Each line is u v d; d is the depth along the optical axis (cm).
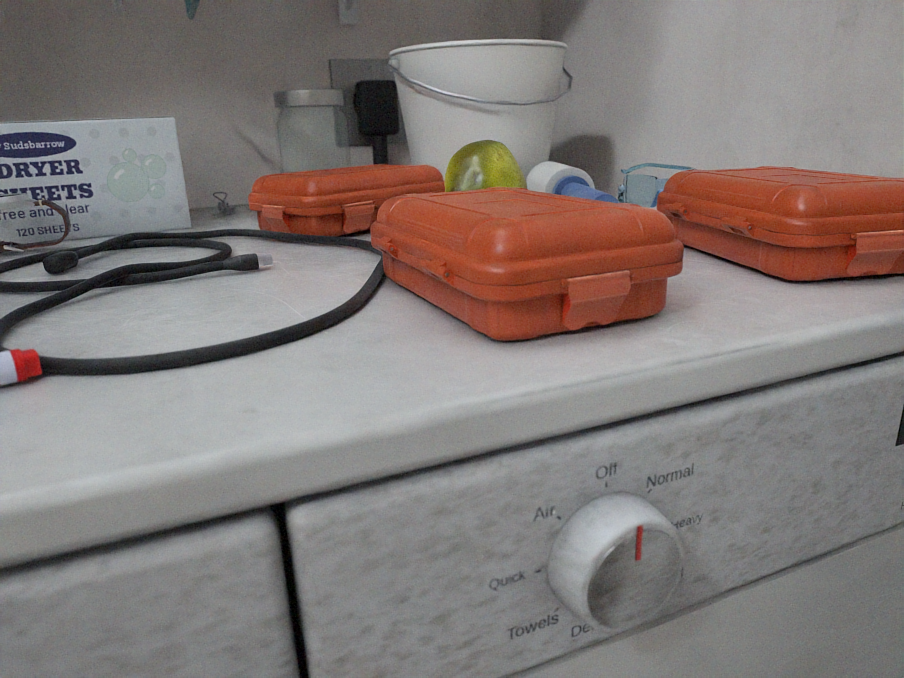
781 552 31.1
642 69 82.9
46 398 23.9
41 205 53.7
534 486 23.9
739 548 29.7
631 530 23.7
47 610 18.3
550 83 70.9
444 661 24.6
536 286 26.4
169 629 19.9
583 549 23.8
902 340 30.5
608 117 90.6
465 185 47.7
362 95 90.7
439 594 23.6
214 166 89.4
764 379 27.5
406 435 21.4
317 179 52.9
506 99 68.3
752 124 69.0
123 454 19.5
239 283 40.7
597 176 95.1
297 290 38.4
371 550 21.9
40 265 49.2
